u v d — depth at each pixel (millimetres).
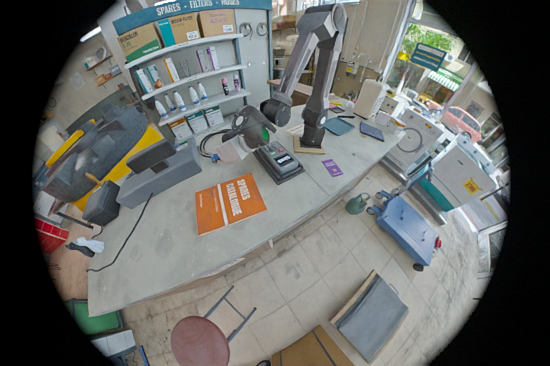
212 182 405
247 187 372
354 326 566
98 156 357
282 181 388
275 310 795
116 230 291
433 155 972
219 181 406
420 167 1223
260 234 302
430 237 823
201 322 363
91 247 202
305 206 344
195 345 294
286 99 252
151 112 1424
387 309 585
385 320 537
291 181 397
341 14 128
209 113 1343
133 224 310
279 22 2076
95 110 2085
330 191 369
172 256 264
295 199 358
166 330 604
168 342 537
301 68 214
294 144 493
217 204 340
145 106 1308
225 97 1248
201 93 1144
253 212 324
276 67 2958
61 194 228
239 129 243
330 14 124
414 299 635
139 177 343
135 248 264
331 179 396
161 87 835
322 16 132
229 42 958
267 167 417
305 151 466
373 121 676
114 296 168
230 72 1237
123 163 507
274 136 550
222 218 315
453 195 849
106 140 376
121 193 301
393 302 603
